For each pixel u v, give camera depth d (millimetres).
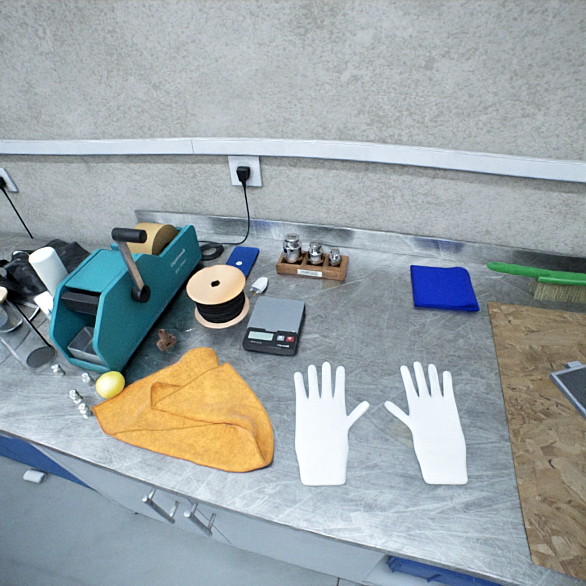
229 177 905
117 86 801
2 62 833
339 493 489
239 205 958
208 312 732
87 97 839
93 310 615
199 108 794
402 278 841
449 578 823
